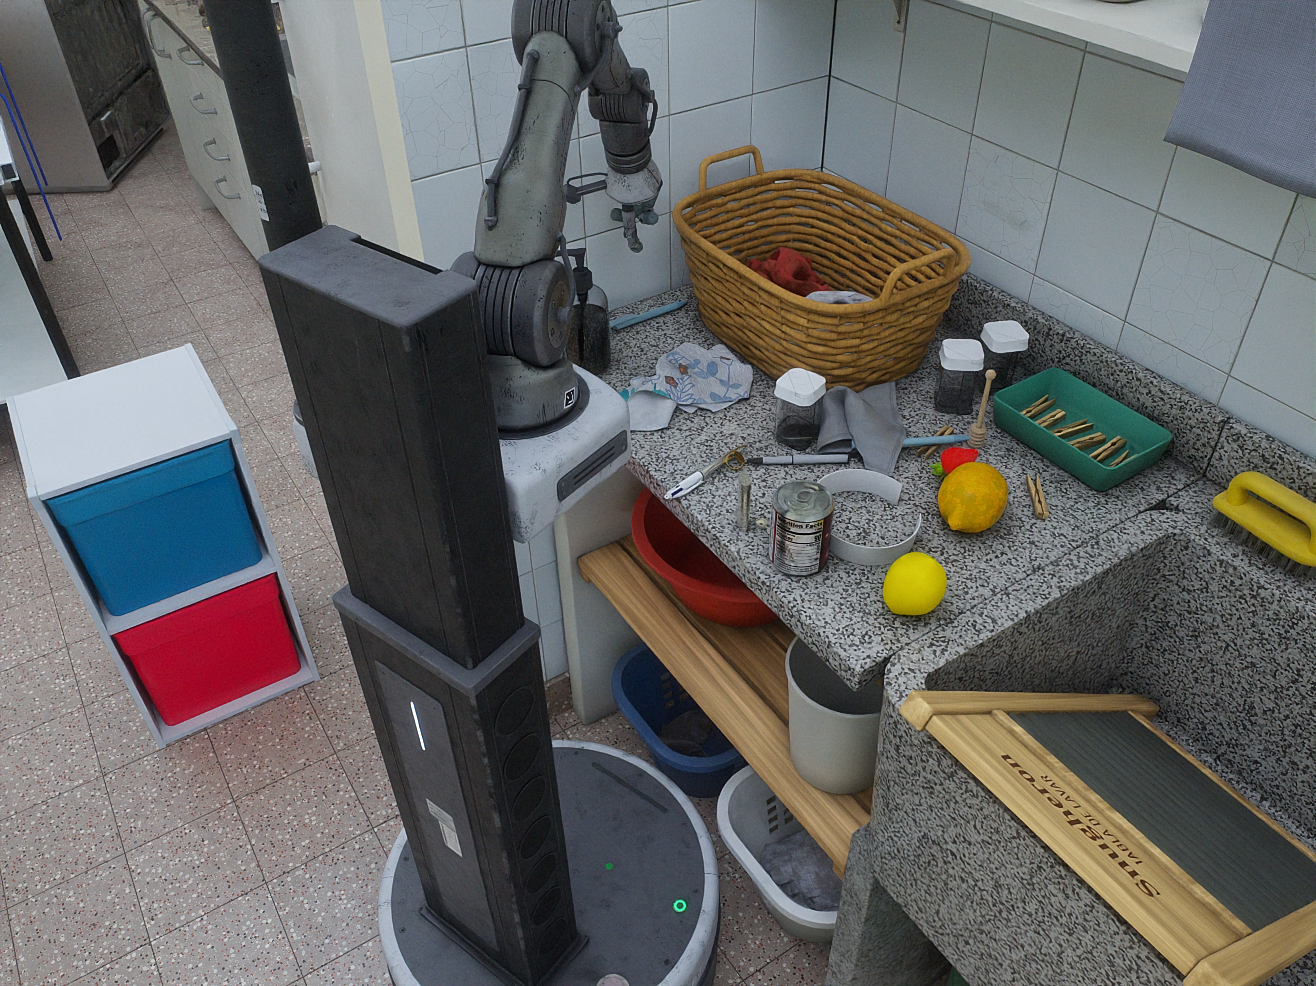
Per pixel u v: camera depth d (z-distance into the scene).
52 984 1.710
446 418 0.873
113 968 1.730
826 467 1.316
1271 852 1.057
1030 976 1.006
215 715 2.117
